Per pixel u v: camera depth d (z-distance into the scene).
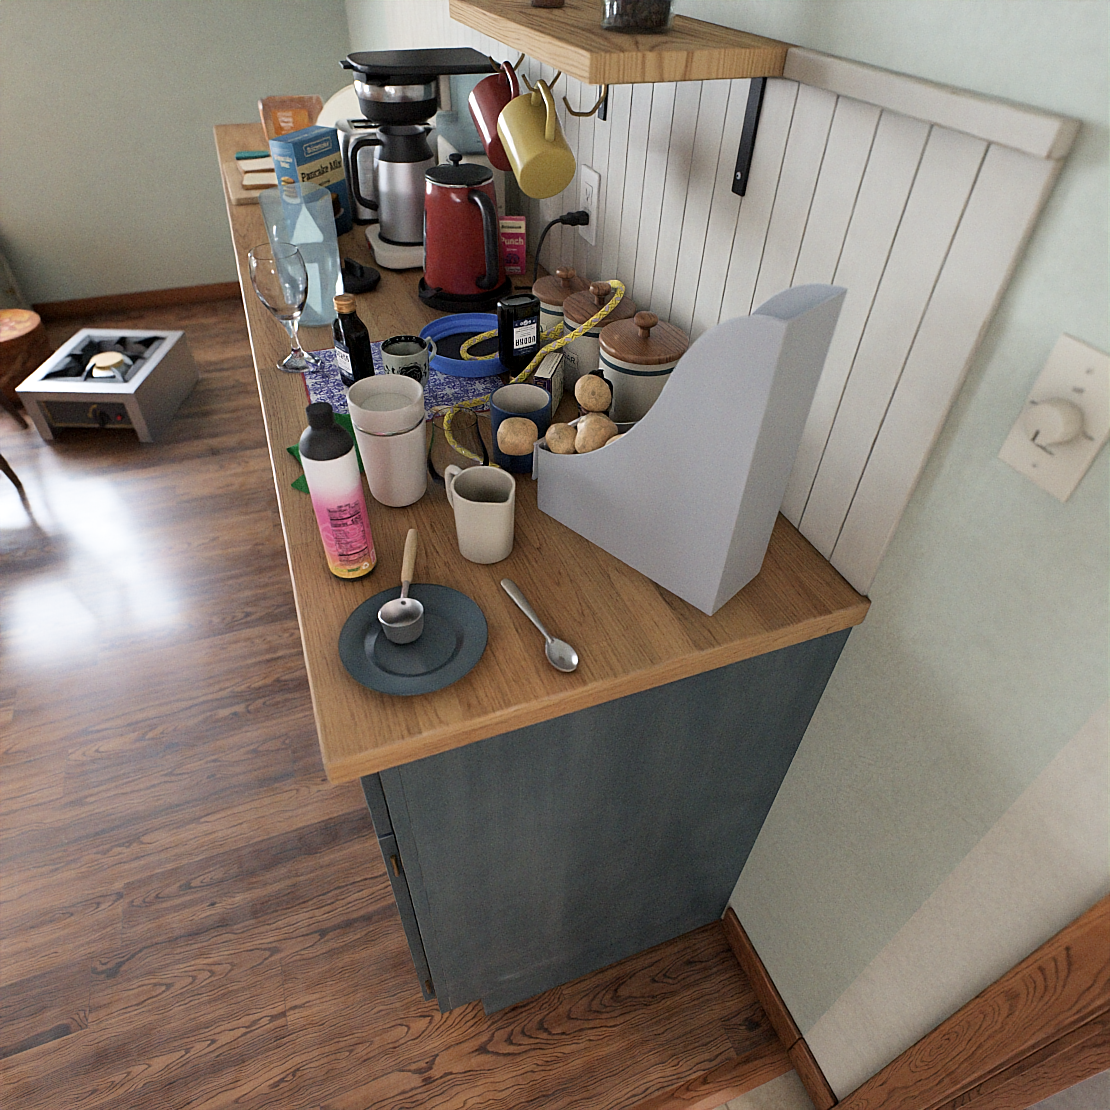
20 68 2.760
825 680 0.924
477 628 0.754
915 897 0.867
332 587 0.813
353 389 0.850
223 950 1.379
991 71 0.558
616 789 0.910
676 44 0.717
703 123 0.896
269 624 1.990
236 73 3.001
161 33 2.839
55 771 1.647
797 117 0.746
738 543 0.740
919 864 0.847
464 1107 1.209
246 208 1.759
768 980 1.287
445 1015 1.308
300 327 1.291
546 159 0.906
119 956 1.367
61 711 1.766
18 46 2.720
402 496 0.900
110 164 3.046
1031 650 0.641
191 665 1.880
